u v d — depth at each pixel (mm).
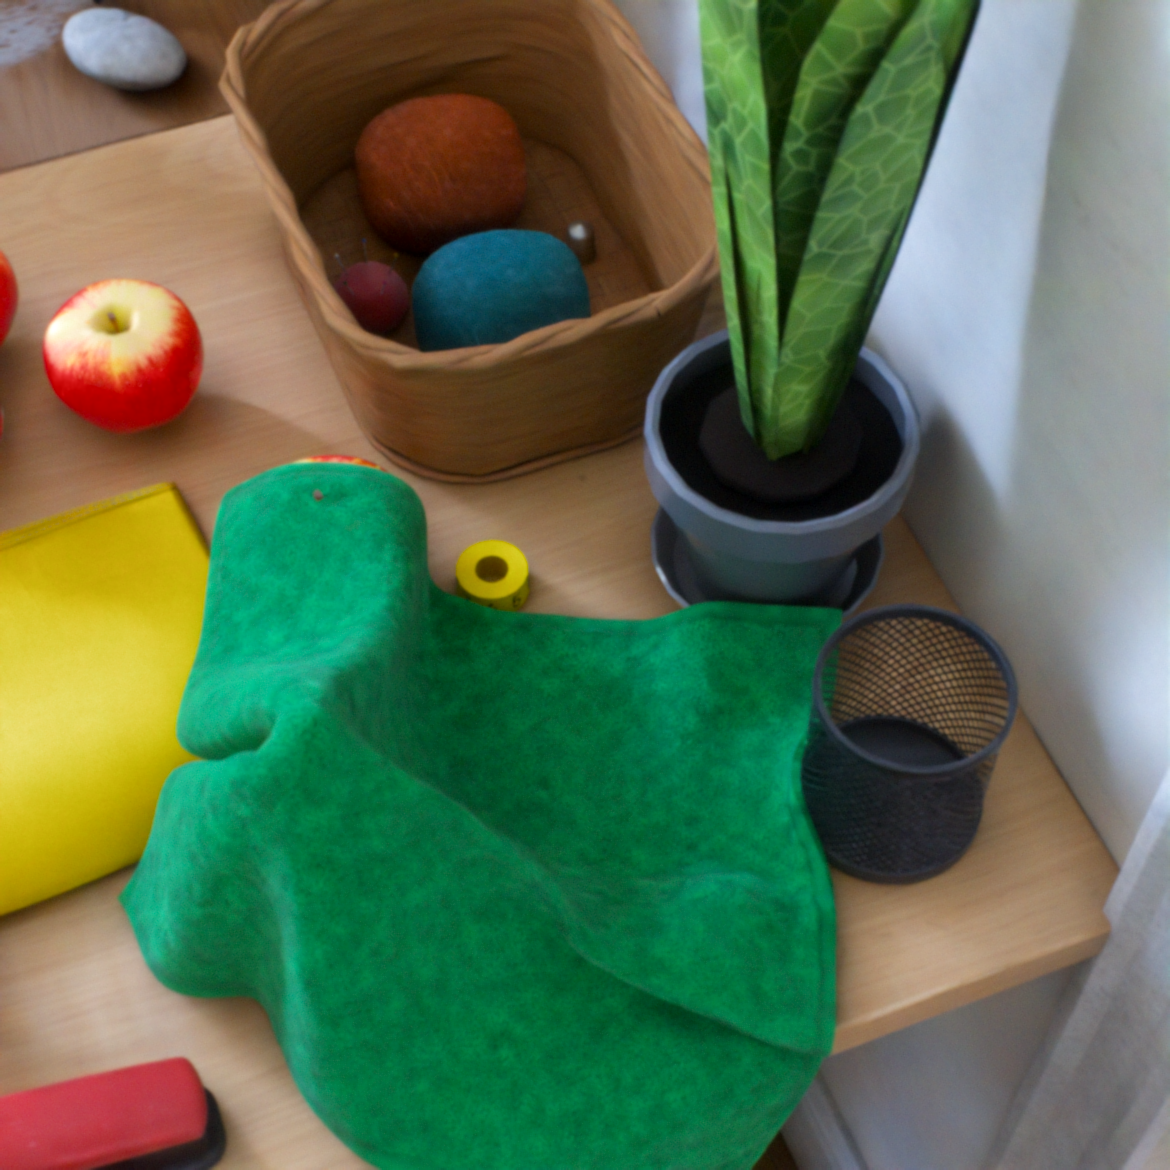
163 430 1050
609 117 1078
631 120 1061
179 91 1295
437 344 1020
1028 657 936
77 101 1290
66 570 990
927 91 719
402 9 1084
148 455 1041
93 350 994
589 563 1005
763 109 718
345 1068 827
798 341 831
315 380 1067
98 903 909
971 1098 1211
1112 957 919
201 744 855
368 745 801
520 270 1005
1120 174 735
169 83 1272
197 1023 879
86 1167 802
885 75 699
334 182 1135
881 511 897
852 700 963
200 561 996
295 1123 855
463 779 928
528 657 968
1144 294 745
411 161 1056
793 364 845
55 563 992
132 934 901
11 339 1082
